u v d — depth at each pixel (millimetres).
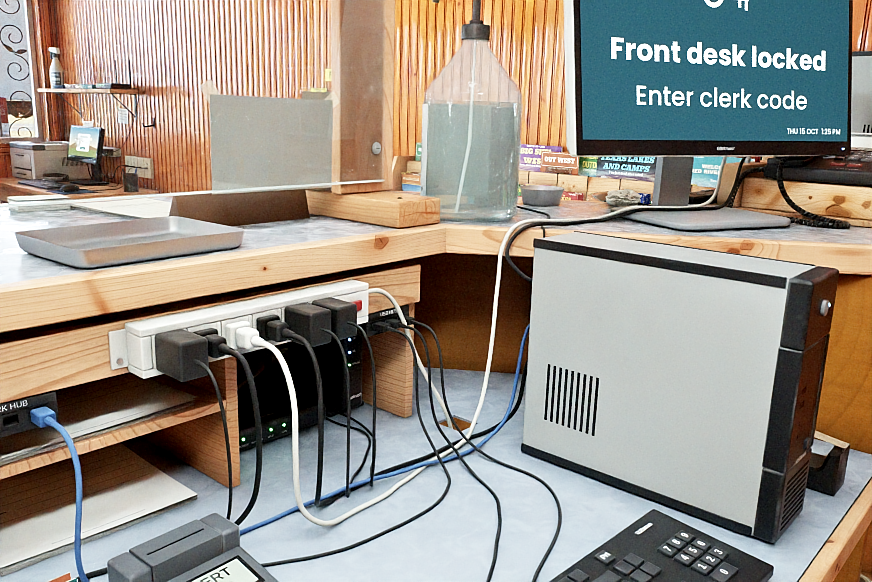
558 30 2557
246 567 681
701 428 872
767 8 1179
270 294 901
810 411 851
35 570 758
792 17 1200
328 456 1025
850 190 1240
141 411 839
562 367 985
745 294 814
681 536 816
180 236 946
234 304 851
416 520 872
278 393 1152
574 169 2540
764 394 818
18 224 1005
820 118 1238
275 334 834
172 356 737
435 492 937
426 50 2948
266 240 941
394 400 1166
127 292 752
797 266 849
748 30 1168
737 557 792
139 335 750
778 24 1190
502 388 1297
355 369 1151
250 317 844
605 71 1074
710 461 871
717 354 845
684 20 1120
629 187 2414
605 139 1082
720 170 1308
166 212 1112
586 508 910
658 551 790
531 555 810
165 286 783
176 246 813
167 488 905
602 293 929
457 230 1104
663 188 1271
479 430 1123
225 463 925
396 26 3029
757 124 1188
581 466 988
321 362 1167
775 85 1196
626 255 899
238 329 813
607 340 935
